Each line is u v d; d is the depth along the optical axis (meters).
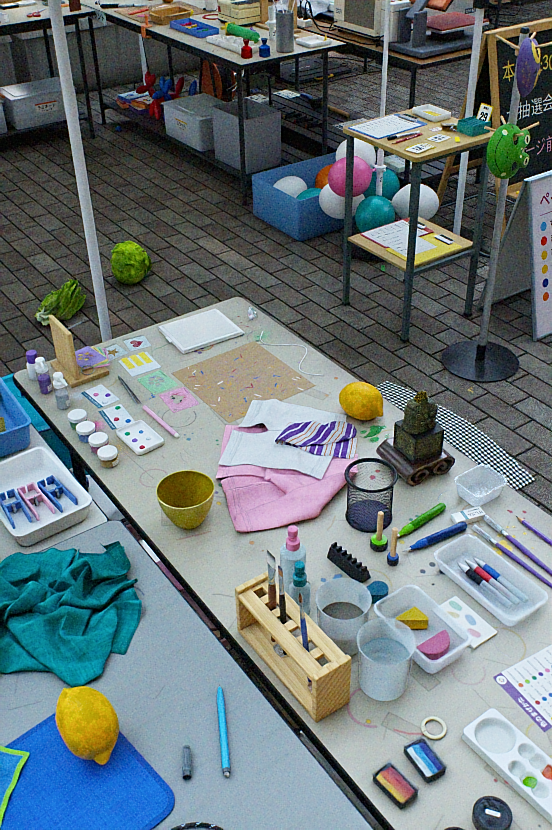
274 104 5.356
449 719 1.218
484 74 3.869
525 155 2.746
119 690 1.219
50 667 1.233
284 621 1.257
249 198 4.513
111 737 1.106
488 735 1.193
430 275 3.794
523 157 2.741
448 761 1.166
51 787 1.101
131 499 1.599
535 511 1.553
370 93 5.926
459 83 6.073
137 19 4.693
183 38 4.357
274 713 1.184
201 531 1.528
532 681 1.264
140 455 1.702
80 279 3.825
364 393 1.738
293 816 1.067
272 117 4.382
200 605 1.406
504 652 1.308
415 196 3.009
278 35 4.056
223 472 1.640
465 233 4.069
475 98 3.945
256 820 1.064
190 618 1.320
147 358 1.980
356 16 4.237
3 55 5.642
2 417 1.690
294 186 4.211
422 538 1.504
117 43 6.031
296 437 1.706
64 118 5.197
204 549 1.493
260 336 2.047
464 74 6.247
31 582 1.336
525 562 1.454
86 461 1.690
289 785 1.100
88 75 6.021
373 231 3.442
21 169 4.908
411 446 1.591
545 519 1.536
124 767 1.121
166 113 4.879
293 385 1.884
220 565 1.462
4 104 5.115
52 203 4.510
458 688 1.258
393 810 1.113
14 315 3.581
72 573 1.347
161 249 4.056
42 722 1.177
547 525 1.524
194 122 4.668
